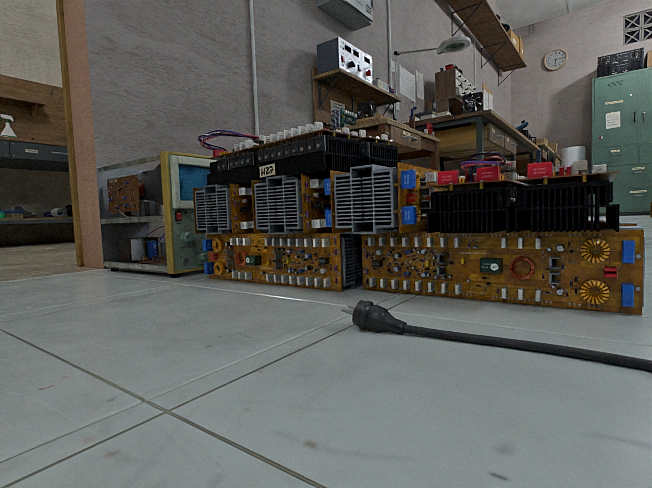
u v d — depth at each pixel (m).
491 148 2.932
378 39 2.819
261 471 0.230
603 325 0.486
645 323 0.488
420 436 0.260
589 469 0.221
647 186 5.185
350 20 2.401
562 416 0.278
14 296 0.847
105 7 1.303
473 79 4.748
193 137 1.582
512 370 0.361
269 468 0.233
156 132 1.453
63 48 1.348
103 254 1.235
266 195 0.808
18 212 3.091
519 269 0.606
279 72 1.986
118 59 1.339
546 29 6.151
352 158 0.762
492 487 0.210
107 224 1.245
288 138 0.769
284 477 0.224
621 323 0.491
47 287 0.955
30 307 0.725
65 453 0.256
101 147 1.297
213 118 1.660
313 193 0.776
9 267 1.482
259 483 0.220
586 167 0.520
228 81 1.723
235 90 1.755
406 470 0.226
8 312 0.689
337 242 0.756
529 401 0.302
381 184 0.643
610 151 5.393
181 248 1.039
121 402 0.326
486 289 0.638
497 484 0.212
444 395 0.317
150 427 0.284
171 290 0.848
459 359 0.392
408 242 0.709
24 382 0.375
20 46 3.479
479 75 4.960
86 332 0.542
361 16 2.367
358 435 0.264
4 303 0.773
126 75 1.362
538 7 5.756
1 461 0.252
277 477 0.224
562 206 0.511
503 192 0.565
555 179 0.552
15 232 3.464
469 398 0.310
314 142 0.727
